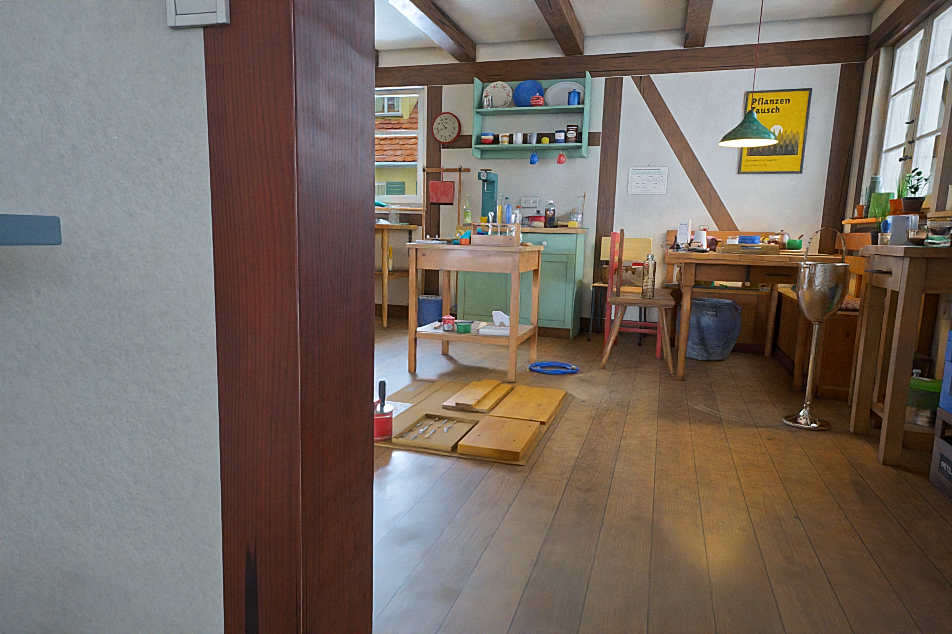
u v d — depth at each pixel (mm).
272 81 699
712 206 4902
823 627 1366
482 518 1816
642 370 3875
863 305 3080
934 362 2985
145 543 852
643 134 4986
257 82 705
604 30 4864
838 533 1801
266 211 724
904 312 2276
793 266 3371
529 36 5051
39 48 792
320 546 818
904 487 2156
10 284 862
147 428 824
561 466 2238
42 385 870
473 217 5505
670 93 4887
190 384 793
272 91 700
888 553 1699
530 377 3601
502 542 1680
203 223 754
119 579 875
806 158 4667
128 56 754
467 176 5472
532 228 4856
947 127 3058
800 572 1584
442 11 4505
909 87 3793
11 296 865
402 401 3003
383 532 1718
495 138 5350
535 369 3753
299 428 752
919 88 3614
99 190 795
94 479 865
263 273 736
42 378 868
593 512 1877
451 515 1830
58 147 805
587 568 1564
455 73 5380
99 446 854
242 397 770
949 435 2298
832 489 2115
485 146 5165
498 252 3389
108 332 822
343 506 871
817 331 2770
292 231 717
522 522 1799
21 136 820
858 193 4373
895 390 2318
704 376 3758
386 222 5278
